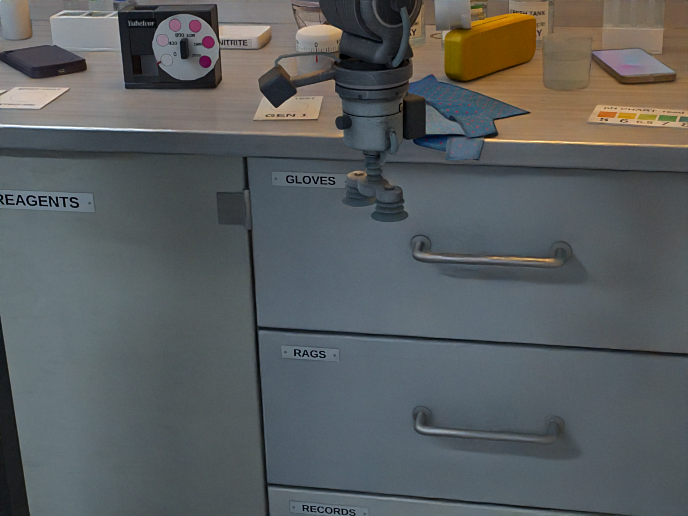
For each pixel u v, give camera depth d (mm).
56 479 1696
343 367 1539
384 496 1601
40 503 1717
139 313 1570
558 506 1551
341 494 1611
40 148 1484
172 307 1557
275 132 1418
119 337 1590
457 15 1574
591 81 1584
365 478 1594
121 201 1516
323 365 1544
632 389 1471
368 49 1049
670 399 1466
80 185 1519
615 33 1704
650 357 1451
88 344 1604
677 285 1411
